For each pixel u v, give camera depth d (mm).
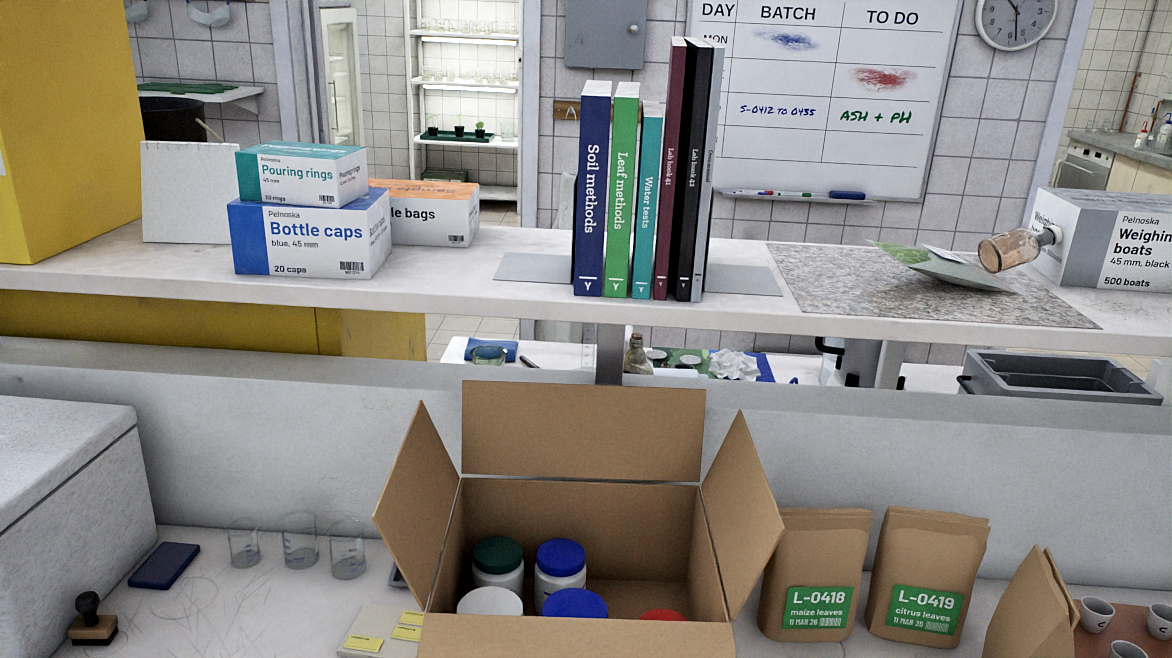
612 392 1095
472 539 1154
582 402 1098
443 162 6939
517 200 6599
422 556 912
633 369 1545
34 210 1013
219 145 1113
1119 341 962
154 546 1216
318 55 3422
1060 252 1116
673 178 937
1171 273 1094
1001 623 989
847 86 3103
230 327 1262
